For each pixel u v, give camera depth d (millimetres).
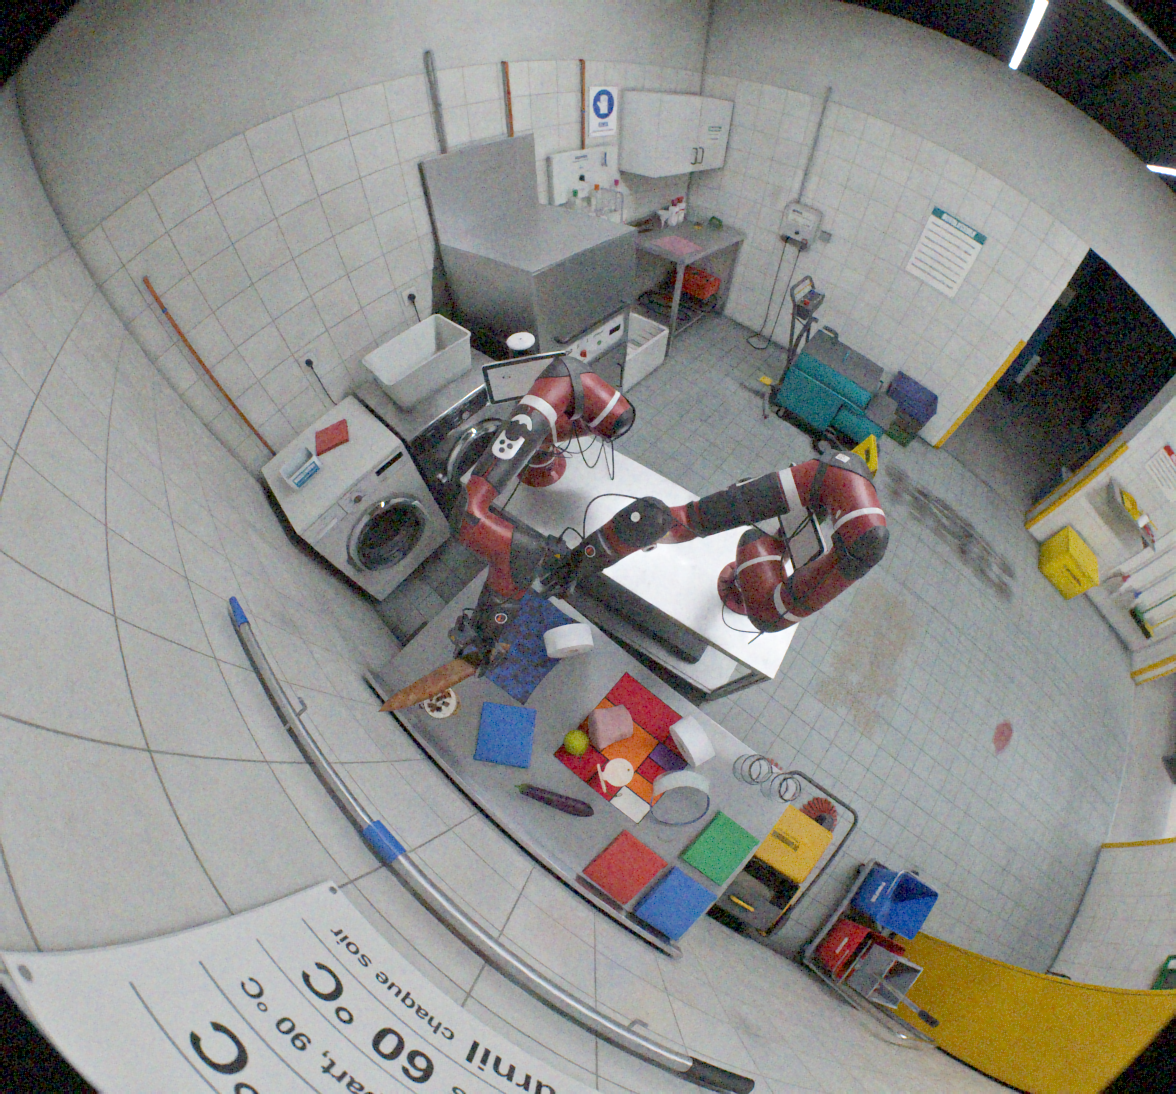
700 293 3129
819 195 2108
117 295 620
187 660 377
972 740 1726
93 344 449
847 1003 814
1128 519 1543
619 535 798
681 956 692
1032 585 2223
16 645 103
